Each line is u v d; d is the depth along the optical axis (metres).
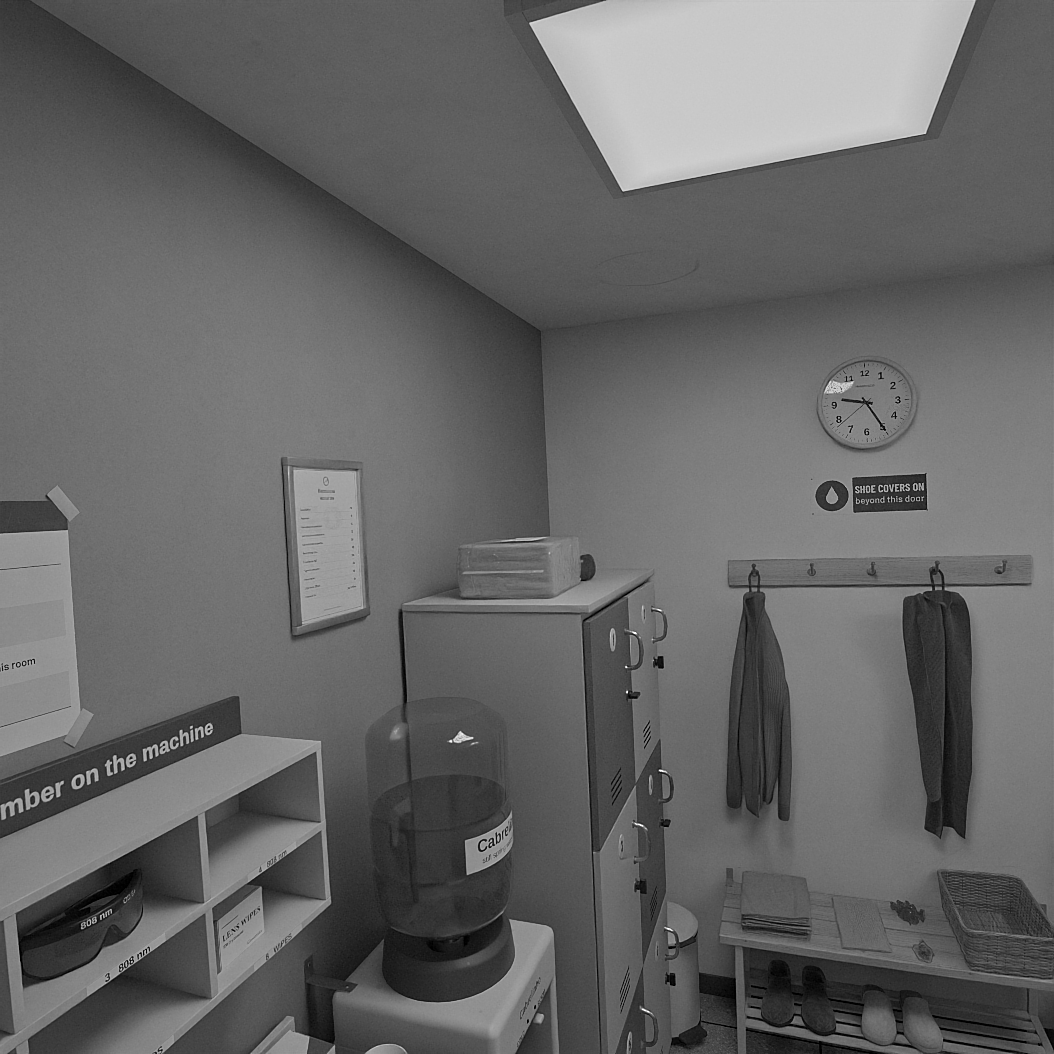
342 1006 1.245
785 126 1.205
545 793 1.534
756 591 2.370
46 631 0.861
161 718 1.018
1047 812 2.183
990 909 2.226
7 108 0.833
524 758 1.548
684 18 0.919
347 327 1.492
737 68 1.034
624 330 2.575
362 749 1.491
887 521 2.306
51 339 0.880
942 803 2.191
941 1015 2.200
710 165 1.339
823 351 2.349
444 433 1.901
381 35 0.969
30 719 0.839
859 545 2.338
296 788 1.100
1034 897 2.204
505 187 1.460
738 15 0.917
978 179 1.510
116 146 0.975
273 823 1.090
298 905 1.079
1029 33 1.017
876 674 2.337
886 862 2.350
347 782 1.437
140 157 1.012
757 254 1.937
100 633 0.932
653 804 2.069
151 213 1.029
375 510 1.571
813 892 2.412
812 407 2.369
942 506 2.249
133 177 1.001
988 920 2.193
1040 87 1.160
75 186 0.916
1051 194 1.601
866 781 2.362
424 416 1.798
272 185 1.281
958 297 2.206
